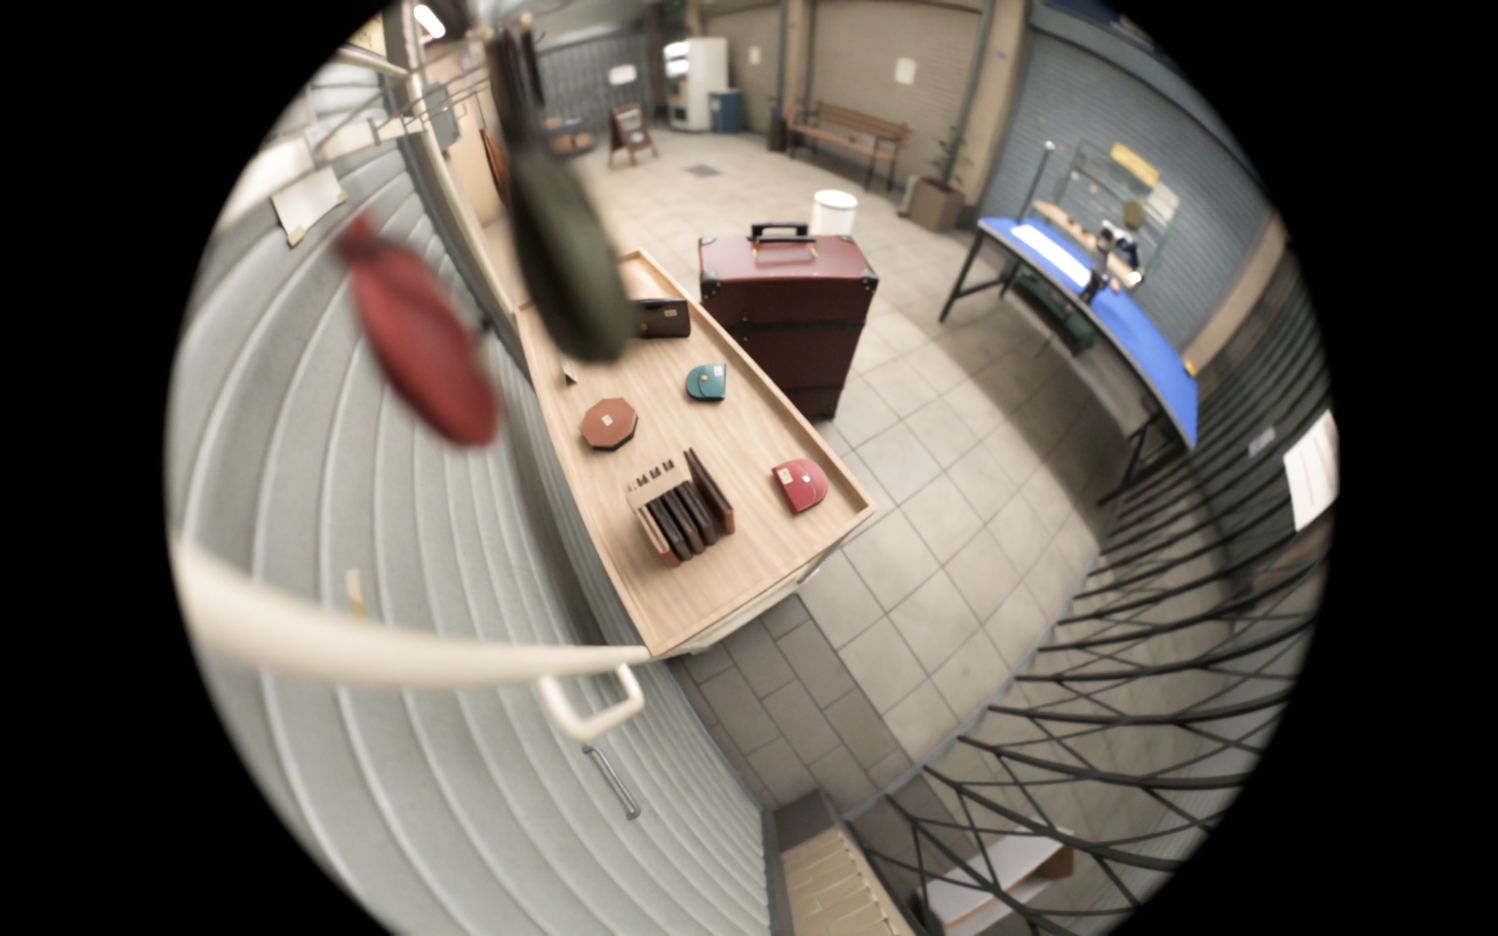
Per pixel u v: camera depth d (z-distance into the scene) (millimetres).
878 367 1699
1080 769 366
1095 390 1744
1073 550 1254
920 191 2302
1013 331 1926
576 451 581
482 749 212
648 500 442
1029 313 2056
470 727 220
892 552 1286
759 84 3339
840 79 2440
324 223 140
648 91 5086
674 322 661
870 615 1181
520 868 122
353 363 243
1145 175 693
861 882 360
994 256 2439
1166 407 801
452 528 390
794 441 592
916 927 218
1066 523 1318
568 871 161
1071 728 867
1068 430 1569
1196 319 998
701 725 959
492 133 55
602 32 3044
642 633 434
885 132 2434
